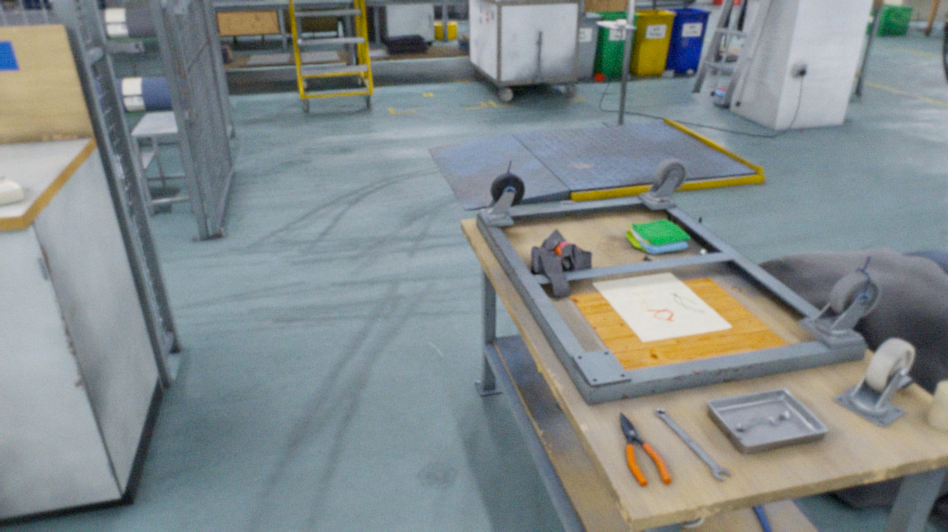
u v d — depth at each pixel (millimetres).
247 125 5410
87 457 1705
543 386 1989
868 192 3949
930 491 1214
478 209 3776
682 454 1147
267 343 2589
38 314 1513
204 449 2068
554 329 1436
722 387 1310
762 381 1326
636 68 6998
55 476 1707
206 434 2129
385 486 1925
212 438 2112
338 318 2748
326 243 3394
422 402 2260
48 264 1496
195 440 2105
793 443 1158
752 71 5287
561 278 1631
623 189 3898
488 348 2196
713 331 1486
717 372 1306
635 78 6871
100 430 1692
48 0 4758
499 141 4762
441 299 2878
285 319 2745
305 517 1827
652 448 1146
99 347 1752
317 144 4924
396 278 3052
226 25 8278
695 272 1739
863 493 1788
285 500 1882
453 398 2278
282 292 2947
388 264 3178
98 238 1843
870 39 5937
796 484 1084
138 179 2244
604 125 5302
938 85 6442
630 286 1673
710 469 1115
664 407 1258
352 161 4563
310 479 1952
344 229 3548
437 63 7716
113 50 2055
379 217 3688
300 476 1963
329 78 7027
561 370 1365
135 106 4564
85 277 1711
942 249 3261
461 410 2221
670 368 1307
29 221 1426
